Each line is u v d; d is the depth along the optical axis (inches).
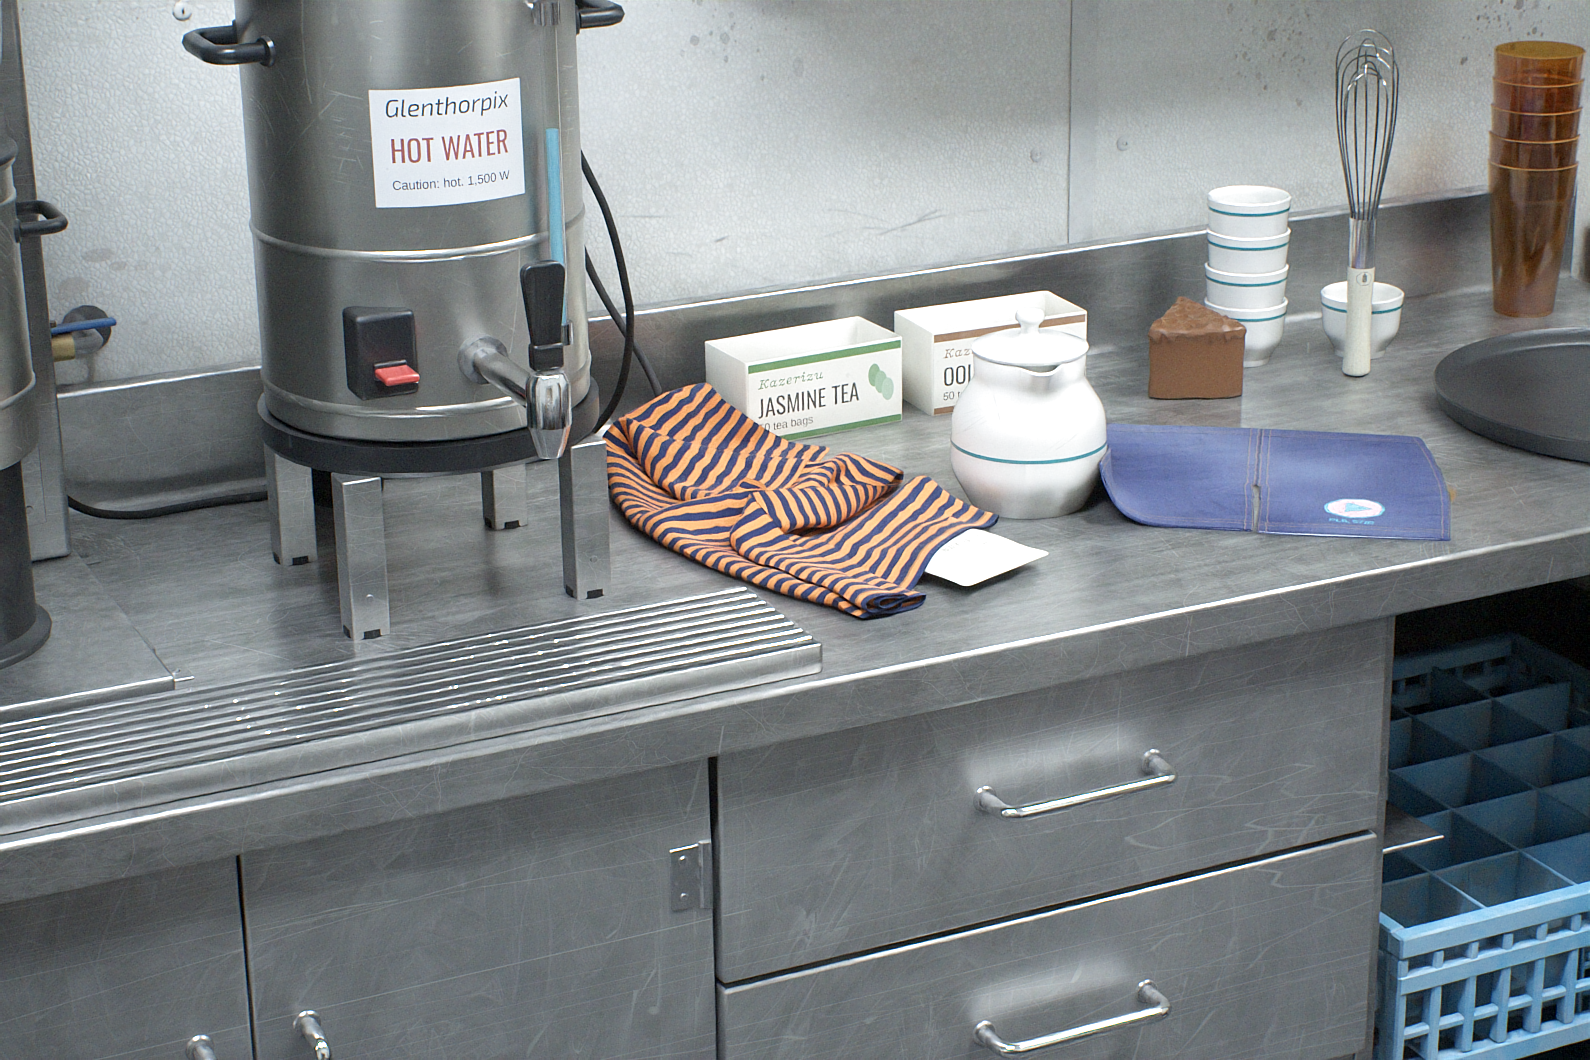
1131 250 111.40
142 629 87.88
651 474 97.75
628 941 84.34
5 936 76.38
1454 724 117.70
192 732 78.71
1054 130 110.07
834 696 83.80
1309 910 94.73
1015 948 90.22
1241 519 94.71
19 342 80.71
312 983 80.50
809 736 83.93
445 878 81.27
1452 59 116.69
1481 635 123.89
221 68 96.34
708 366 103.60
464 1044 83.06
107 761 76.75
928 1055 90.02
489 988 82.87
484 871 81.72
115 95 95.16
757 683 83.21
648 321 103.88
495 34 82.50
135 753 77.56
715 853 85.11
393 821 79.13
